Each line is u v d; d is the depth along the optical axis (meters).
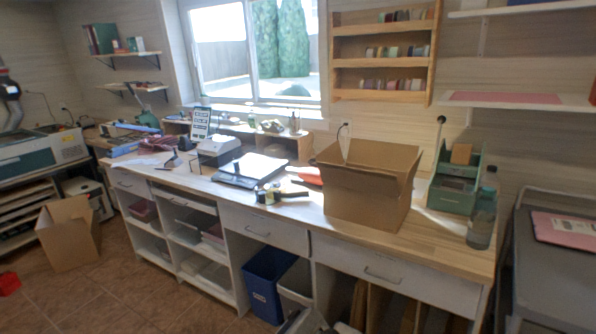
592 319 0.828
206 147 1.828
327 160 1.265
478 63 1.322
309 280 1.918
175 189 1.876
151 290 2.169
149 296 2.117
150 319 1.937
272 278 2.052
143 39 2.509
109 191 3.086
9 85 2.777
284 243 1.374
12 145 2.457
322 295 1.477
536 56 1.210
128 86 2.400
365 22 1.508
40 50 3.094
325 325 1.264
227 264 1.746
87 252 2.462
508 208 1.468
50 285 2.285
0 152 2.400
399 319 1.713
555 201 1.353
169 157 2.070
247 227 1.455
